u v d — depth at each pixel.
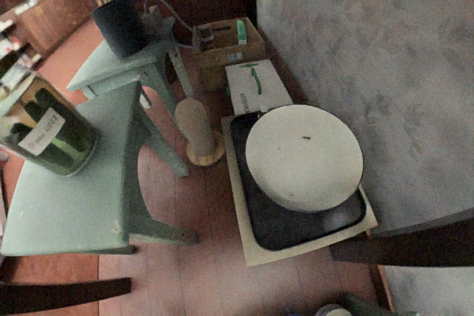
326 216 0.328
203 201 0.534
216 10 0.857
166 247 0.464
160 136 0.411
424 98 0.203
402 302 0.258
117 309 0.361
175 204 0.534
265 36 0.959
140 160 0.632
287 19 0.623
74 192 0.187
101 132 0.239
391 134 0.291
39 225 0.161
